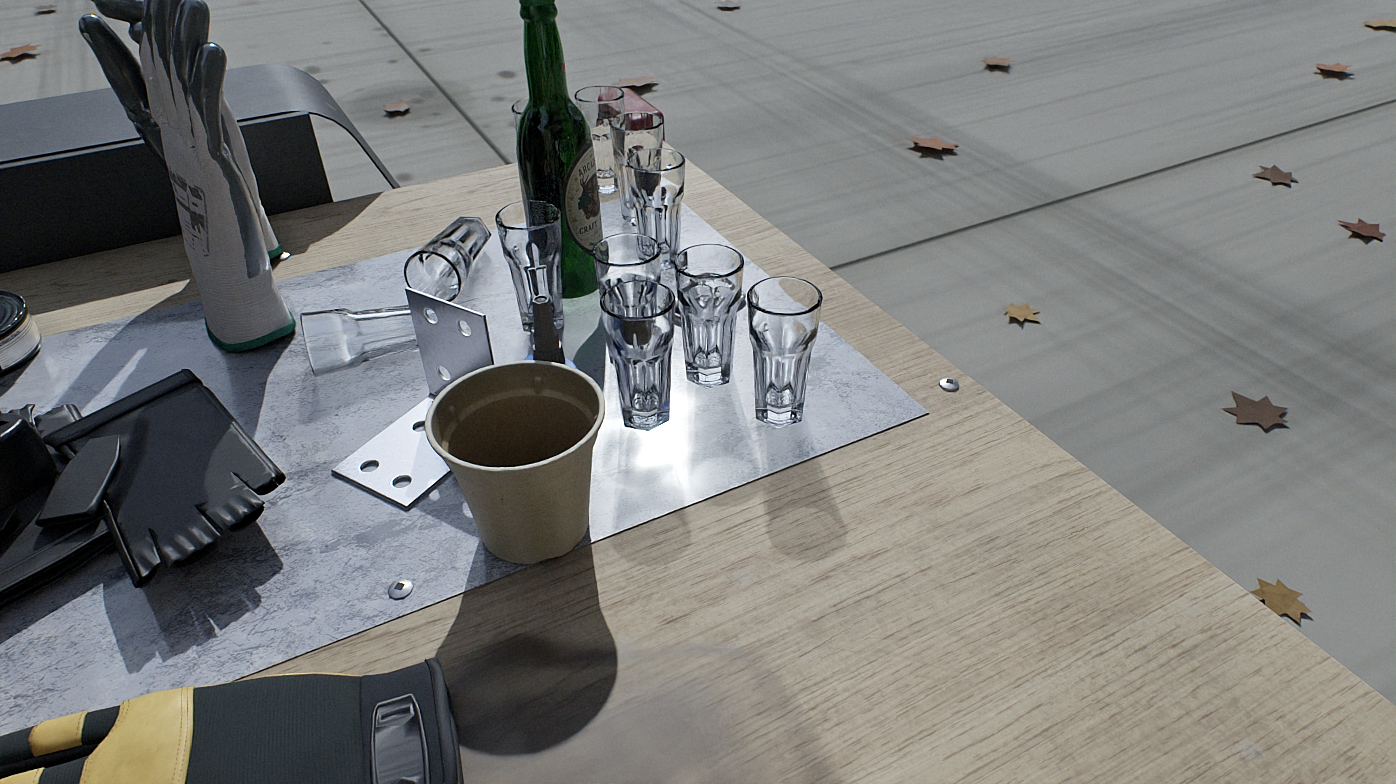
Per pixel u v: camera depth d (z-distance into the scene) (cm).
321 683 42.1
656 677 45.8
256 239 63.1
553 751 42.5
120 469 54.5
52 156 76.2
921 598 49.5
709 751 42.5
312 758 38.8
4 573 49.4
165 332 70.7
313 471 58.0
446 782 38.6
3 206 76.0
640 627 48.2
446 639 47.7
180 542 48.9
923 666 46.1
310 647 47.4
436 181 91.8
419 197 88.9
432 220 85.1
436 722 40.6
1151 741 42.7
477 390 52.0
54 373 66.6
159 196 81.1
